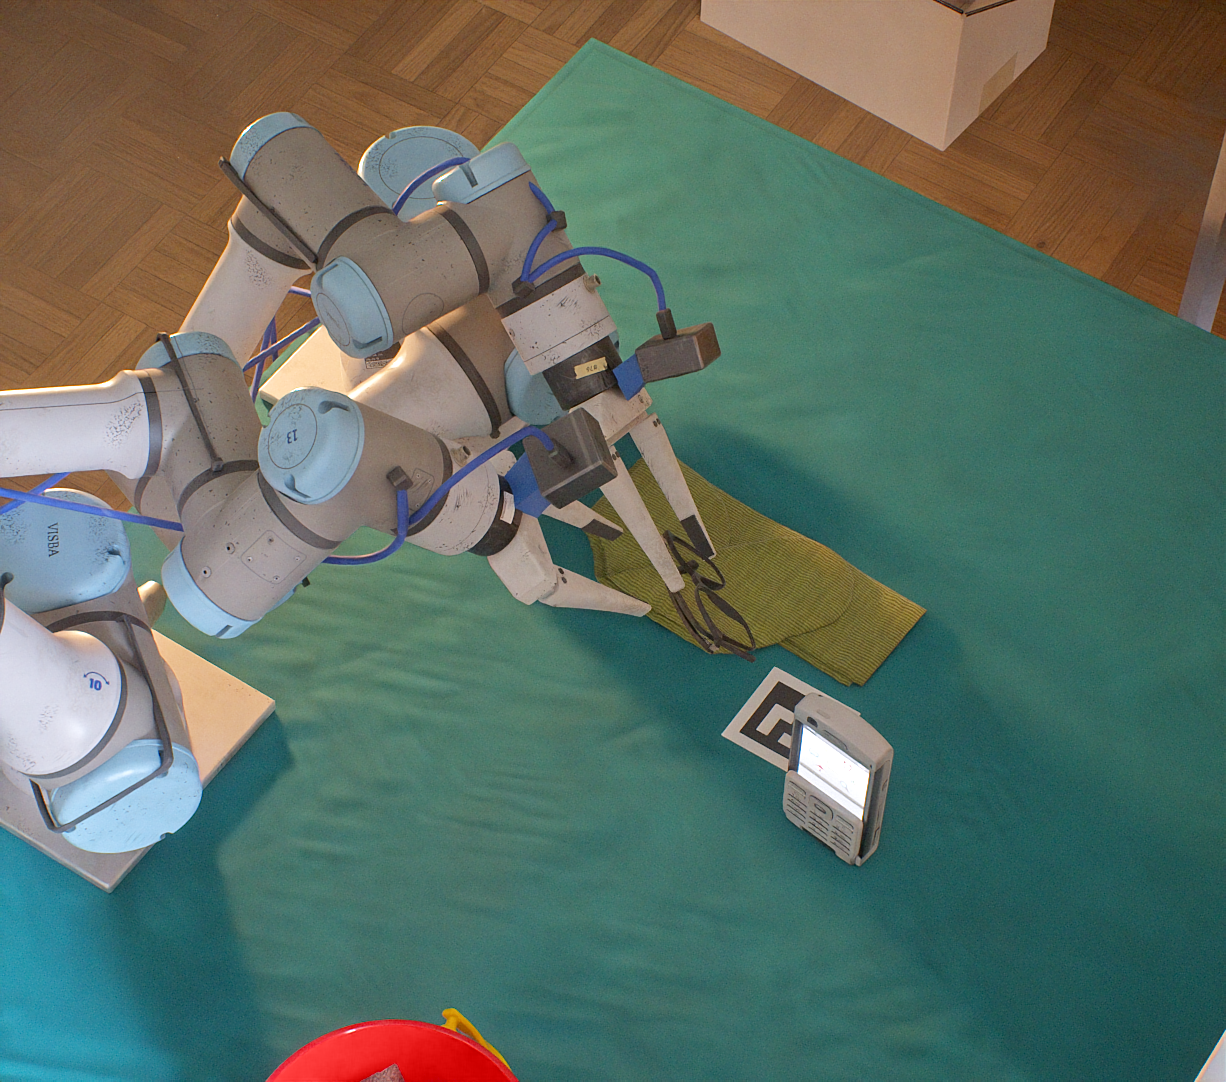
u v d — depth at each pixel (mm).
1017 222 3524
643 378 1932
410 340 2035
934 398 2250
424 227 1912
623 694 2082
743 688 2088
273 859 1996
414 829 2012
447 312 1927
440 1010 1931
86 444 1747
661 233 2345
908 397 2250
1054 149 3597
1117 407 2249
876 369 2266
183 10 3705
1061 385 2261
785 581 2127
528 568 1781
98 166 3542
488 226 1917
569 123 2414
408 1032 1772
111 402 1755
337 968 1948
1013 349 2281
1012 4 3529
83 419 1745
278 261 1965
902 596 2133
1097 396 2255
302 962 1950
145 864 1991
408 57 3665
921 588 2143
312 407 1669
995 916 1983
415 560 2147
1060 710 2083
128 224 3488
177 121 3590
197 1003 1930
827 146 3591
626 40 3692
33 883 1980
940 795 2039
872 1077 1910
